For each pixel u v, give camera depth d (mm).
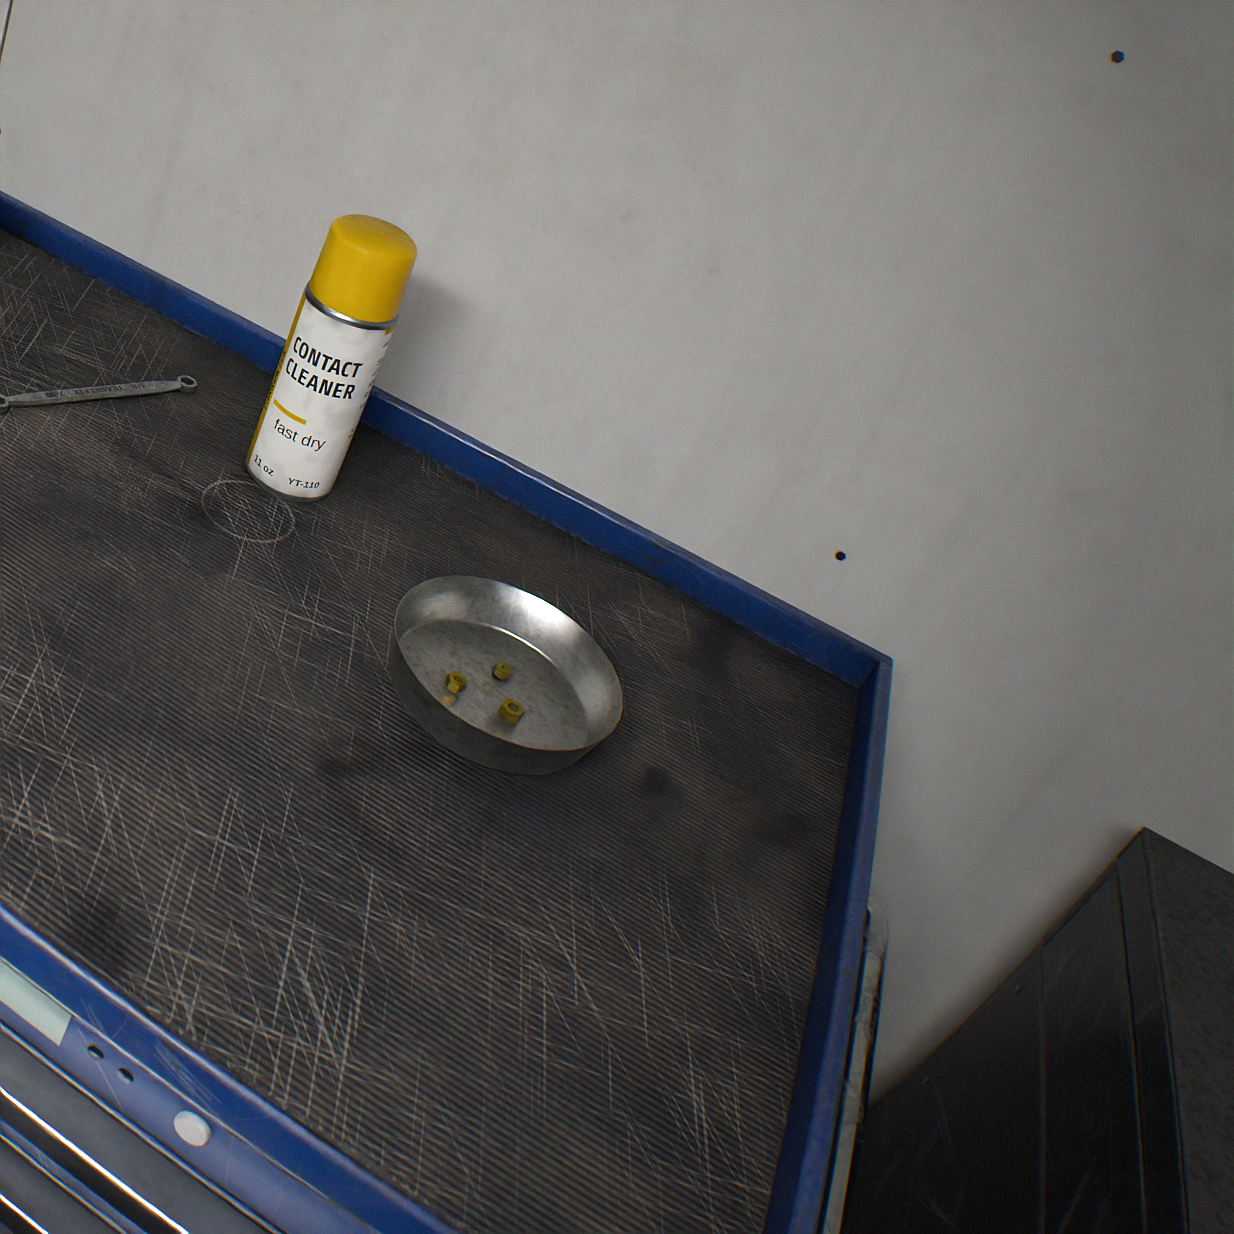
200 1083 511
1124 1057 616
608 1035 551
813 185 831
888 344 828
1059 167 739
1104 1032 651
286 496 886
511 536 913
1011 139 752
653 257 906
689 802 704
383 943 576
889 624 872
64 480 848
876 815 680
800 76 817
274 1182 504
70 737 651
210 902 577
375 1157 477
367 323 823
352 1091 503
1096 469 767
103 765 639
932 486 833
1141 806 793
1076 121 727
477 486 963
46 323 1028
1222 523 727
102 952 540
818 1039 544
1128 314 735
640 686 791
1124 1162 557
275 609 781
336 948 568
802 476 884
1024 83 739
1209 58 673
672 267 901
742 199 860
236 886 589
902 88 782
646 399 937
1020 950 866
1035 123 741
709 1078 537
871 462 854
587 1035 549
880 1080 957
